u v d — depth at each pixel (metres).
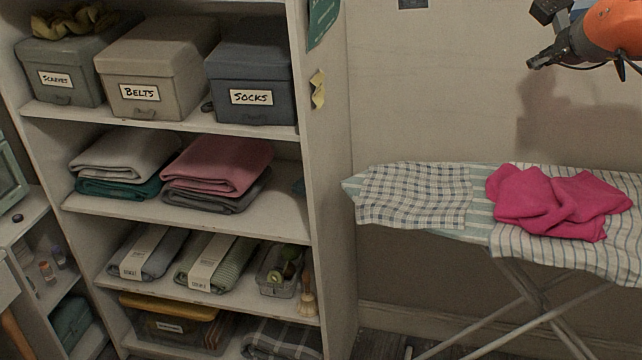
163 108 1.409
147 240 2.001
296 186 1.689
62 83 1.497
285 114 1.346
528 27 1.400
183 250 2.029
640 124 1.463
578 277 1.808
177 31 1.476
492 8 1.397
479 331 2.054
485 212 1.398
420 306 2.090
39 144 1.634
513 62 1.461
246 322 2.168
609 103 1.454
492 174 1.479
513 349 2.060
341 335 1.926
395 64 1.556
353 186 1.523
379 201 1.455
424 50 1.510
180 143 1.818
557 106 1.497
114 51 1.394
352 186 1.523
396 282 2.052
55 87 1.516
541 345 2.007
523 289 1.544
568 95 1.472
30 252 2.079
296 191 1.688
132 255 1.944
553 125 1.531
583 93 1.457
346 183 1.536
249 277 1.896
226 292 1.848
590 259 1.251
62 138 1.720
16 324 1.717
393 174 1.552
